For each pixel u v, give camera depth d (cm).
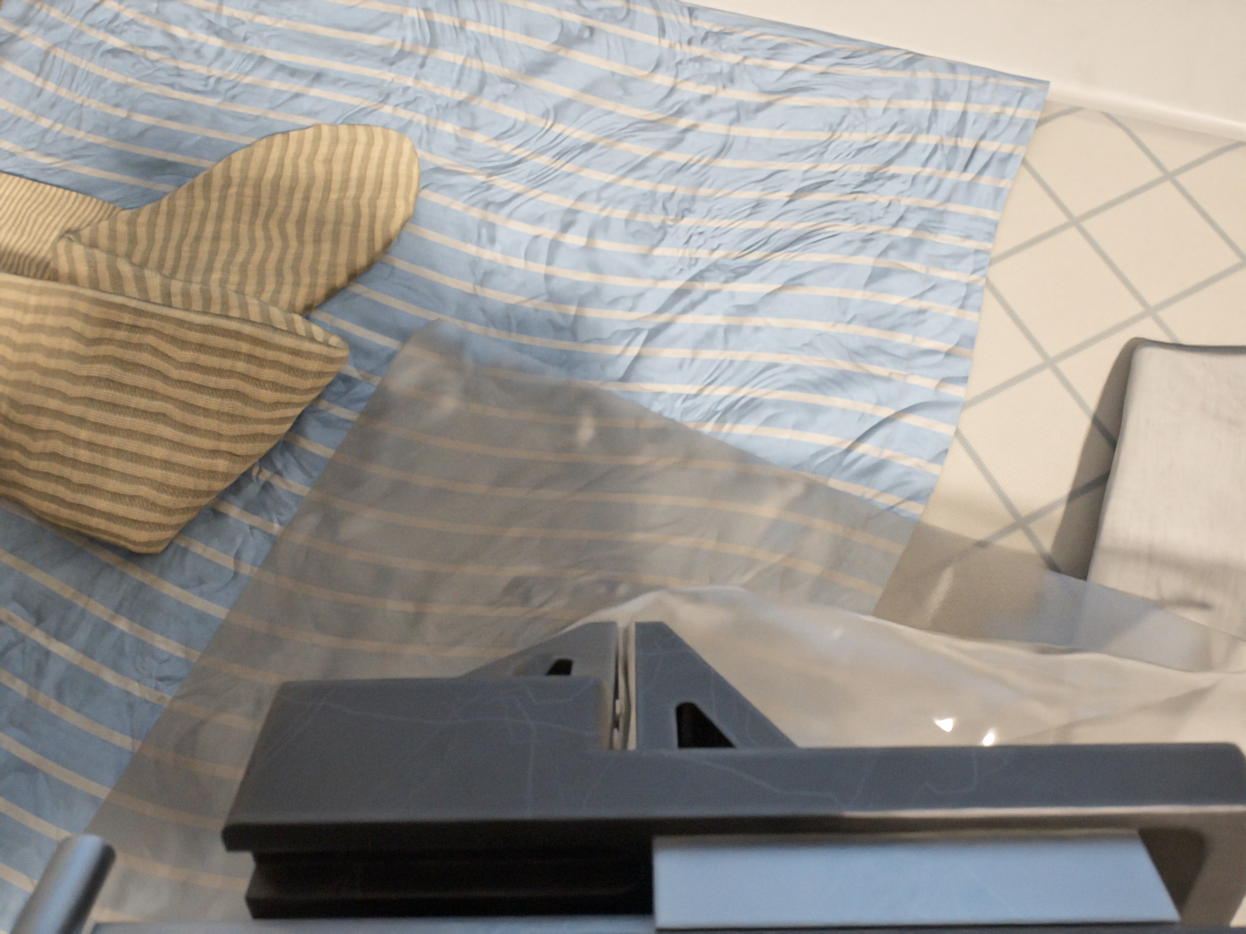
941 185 27.7
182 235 27.2
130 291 25.1
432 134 28.9
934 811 8.2
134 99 29.7
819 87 28.5
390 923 8.3
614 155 28.4
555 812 8.2
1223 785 8.3
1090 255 26.9
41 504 23.1
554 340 26.2
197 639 23.3
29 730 22.6
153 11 30.9
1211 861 8.5
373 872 8.9
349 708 9.2
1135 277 26.6
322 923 8.3
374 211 27.3
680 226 27.5
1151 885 7.8
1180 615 22.1
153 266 26.8
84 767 22.3
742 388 25.5
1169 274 26.6
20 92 29.9
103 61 30.3
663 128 28.6
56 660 23.2
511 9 29.8
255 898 8.8
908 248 27.0
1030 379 25.5
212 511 24.6
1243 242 26.9
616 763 8.6
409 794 8.4
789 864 8.1
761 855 8.1
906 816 8.2
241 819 8.2
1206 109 36.0
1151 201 27.5
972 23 37.8
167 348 23.3
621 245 27.3
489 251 27.3
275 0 30.5
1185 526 22.8
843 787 8.4
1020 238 27.1
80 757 22.4
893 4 38.3
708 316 26.4
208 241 27.1
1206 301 26.3
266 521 24.4
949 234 27.1
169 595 23.8
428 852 8.9
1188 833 8.3
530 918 8.3
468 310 26.6
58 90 29.9
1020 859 8.1
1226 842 8.4
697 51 28.9
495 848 8.4
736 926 7.6
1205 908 8.9
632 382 25.7
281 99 29.5
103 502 22.9
